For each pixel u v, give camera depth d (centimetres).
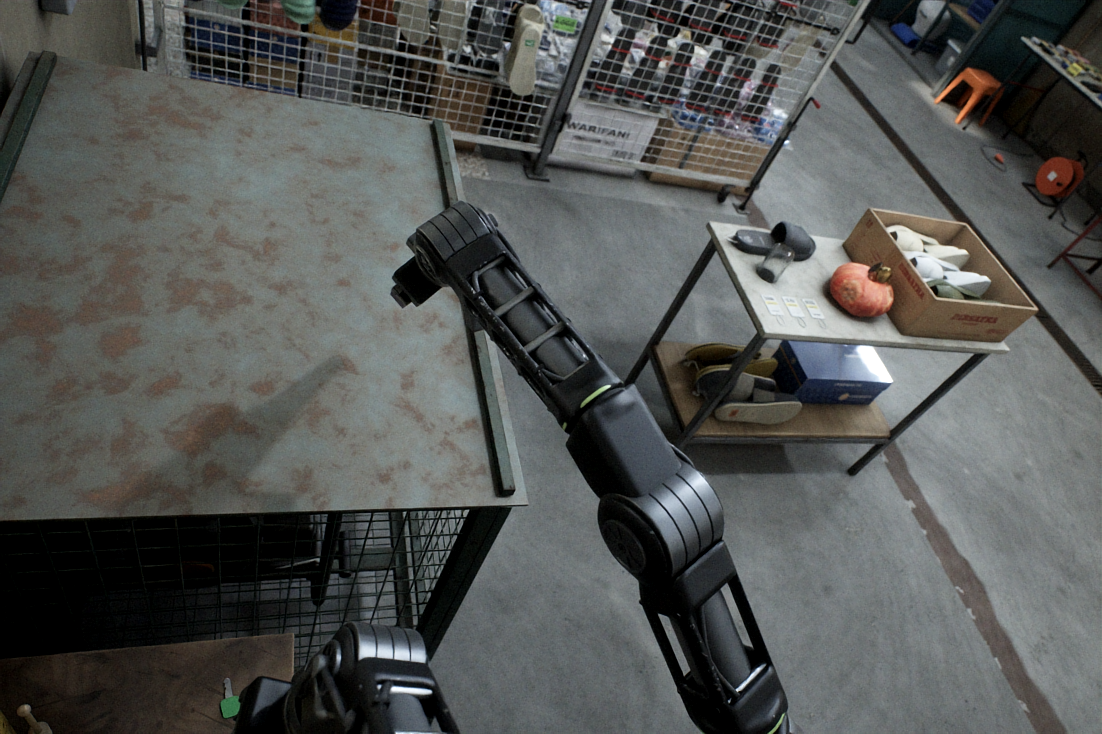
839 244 235.6
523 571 209.2
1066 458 334.7
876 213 227.2
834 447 287.6
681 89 327.7
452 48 292.1
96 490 85.6
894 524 270.7
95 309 101.3
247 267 115.2
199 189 122.9
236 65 293.3
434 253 70.7
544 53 330.7
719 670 67.5
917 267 223.0
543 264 302.3
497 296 69.6
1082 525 306.6
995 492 302.1
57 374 93.3
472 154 337.3
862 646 230.7
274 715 60.9
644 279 318.3
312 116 146.3
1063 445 340.7
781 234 223.0
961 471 303.7
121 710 91.7
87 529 89.8
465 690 182.8
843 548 254.8
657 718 194.2
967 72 583.0
